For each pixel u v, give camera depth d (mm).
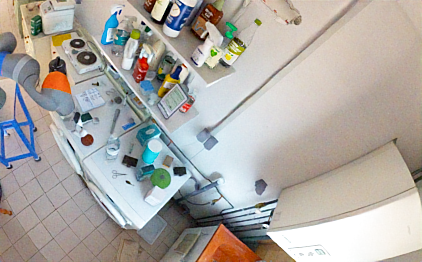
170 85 936
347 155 774
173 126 961
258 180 1166
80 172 1177
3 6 1384
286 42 697
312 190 843
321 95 725
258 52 784
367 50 532
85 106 1120
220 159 1270
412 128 531
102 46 927
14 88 795
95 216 1422
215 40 582
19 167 1124
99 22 1266
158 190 993
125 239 1455
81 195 1436
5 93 726
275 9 403
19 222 908
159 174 1216
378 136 646
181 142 1413
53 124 1066
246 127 1024
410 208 373
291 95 801
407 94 499
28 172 1173
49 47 1231
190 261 1142
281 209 915
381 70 532
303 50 677
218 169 1336
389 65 503
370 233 503
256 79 855
